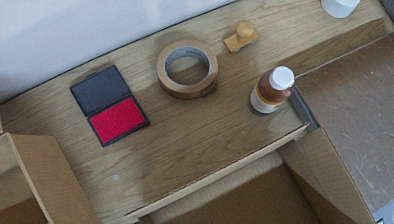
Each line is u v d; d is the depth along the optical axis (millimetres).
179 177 640
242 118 668
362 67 635
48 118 661
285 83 514
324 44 710
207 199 627
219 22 716
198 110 670
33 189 454
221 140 657
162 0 610
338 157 443
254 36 691
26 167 466
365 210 430
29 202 615
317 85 624
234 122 666
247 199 628
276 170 641
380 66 637
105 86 670
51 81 680
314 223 617
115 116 652
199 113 669
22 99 670
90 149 649
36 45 552
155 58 694
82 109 660
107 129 646
